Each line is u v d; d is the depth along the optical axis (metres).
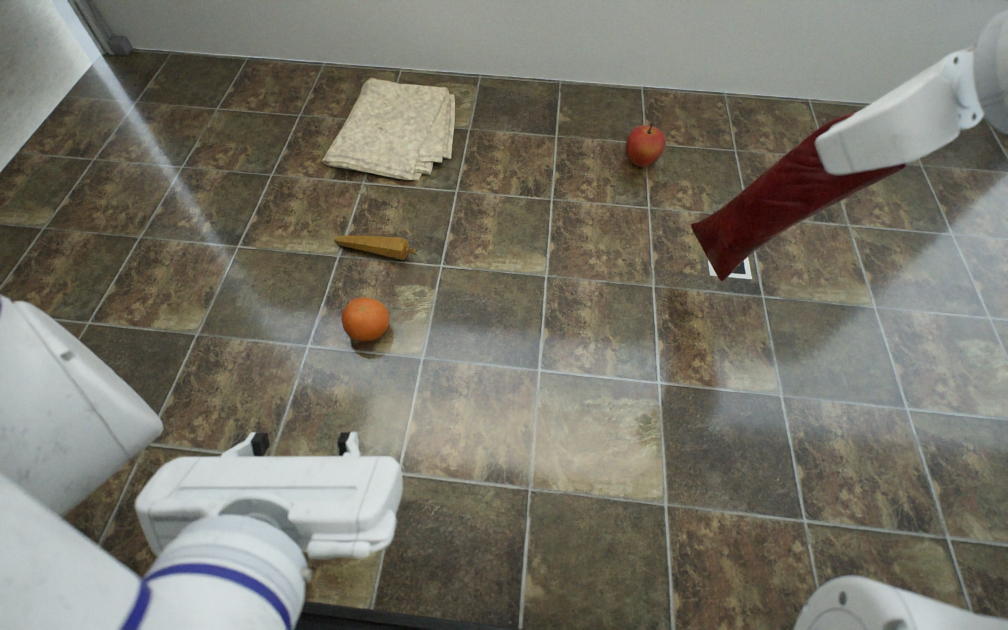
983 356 0.756
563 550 0.619
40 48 1.058
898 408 0.714
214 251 0.848
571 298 0.805
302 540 0.408
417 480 0.660
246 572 0.330
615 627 0.578
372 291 0.809
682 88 1.073
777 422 0.703
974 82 0.406
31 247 0.850
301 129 1.003
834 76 1.017
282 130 1.001
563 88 1.073
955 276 0.830
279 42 1.088
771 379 0.735
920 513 0.643
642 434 0.693
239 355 0.750
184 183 0.927
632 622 0.581
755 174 0.947
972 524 0.636
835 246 0.861
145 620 0.266
